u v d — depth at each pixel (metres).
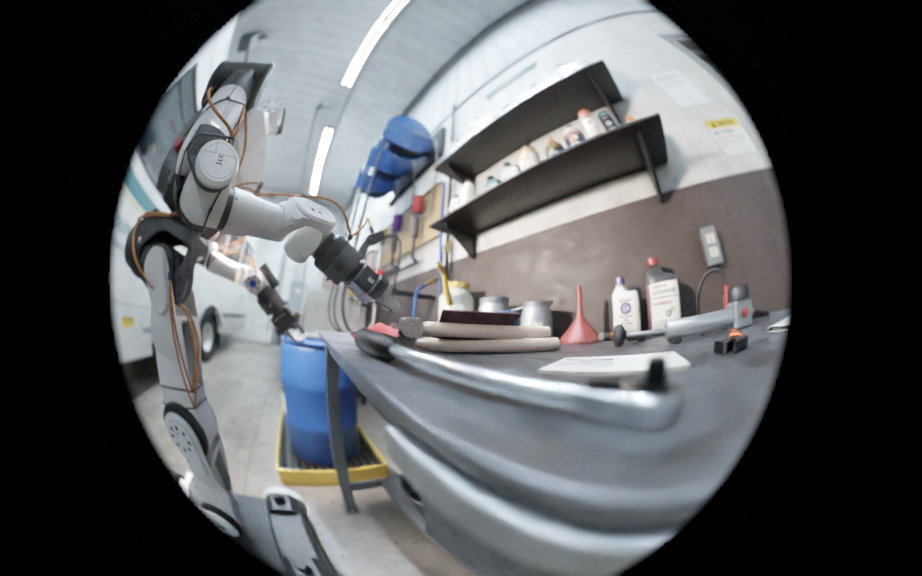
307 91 2.169
